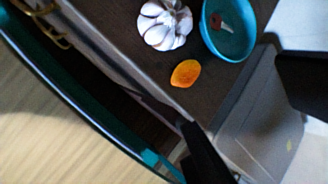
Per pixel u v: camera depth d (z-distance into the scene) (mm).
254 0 262
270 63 505
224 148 439
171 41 165
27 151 223
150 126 1103
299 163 815
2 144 202
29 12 197
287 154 672
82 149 268
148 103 537
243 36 236
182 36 170
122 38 169
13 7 650
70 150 258
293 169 820
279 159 632
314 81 51
